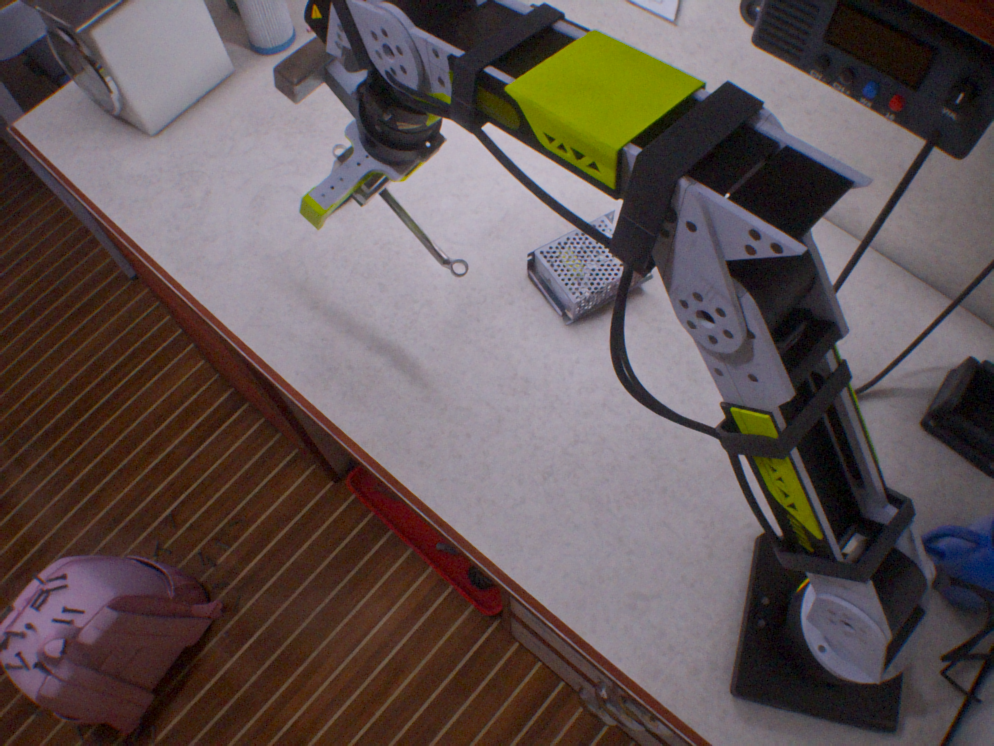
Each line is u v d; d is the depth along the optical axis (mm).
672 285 354
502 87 350
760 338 335
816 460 442
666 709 555
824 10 400
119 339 1626
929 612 581
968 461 642
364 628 1329
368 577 1372
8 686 1274
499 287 739
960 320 712
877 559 408
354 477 1434
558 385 687
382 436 667
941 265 706
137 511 1437
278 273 753
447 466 653
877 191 700
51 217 1806
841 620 455
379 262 756
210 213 794
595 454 655
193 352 1605
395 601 1351
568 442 661
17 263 1740
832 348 387
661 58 773
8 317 1664
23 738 1230
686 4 696
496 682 1281
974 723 531
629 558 612
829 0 393
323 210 531
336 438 668
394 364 701
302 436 1227
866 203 721
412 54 391
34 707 1257
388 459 657
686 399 678
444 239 768
